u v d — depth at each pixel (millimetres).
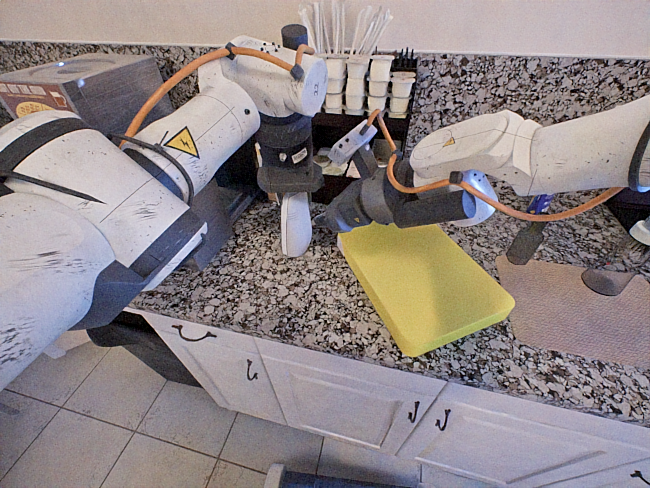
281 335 549
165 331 748
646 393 464
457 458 876
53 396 1330
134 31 852
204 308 596
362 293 618
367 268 614
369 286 589
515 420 596
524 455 722
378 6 679
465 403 598
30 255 149
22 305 136
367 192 420
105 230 197
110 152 208
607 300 592
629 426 502
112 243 200
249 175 874
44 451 1175
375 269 612
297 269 672
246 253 713
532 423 587
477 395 561
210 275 662
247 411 1117
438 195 339
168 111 890
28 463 1147
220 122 285
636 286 617
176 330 713
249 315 583
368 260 631
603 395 463
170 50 846
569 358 508
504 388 478
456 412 641
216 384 971
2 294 130
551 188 269
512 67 681
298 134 404
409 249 655
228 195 846
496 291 565
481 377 487
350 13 701
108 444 1189
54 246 161
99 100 682
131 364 1435
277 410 999
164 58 866
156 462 1143
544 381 480
